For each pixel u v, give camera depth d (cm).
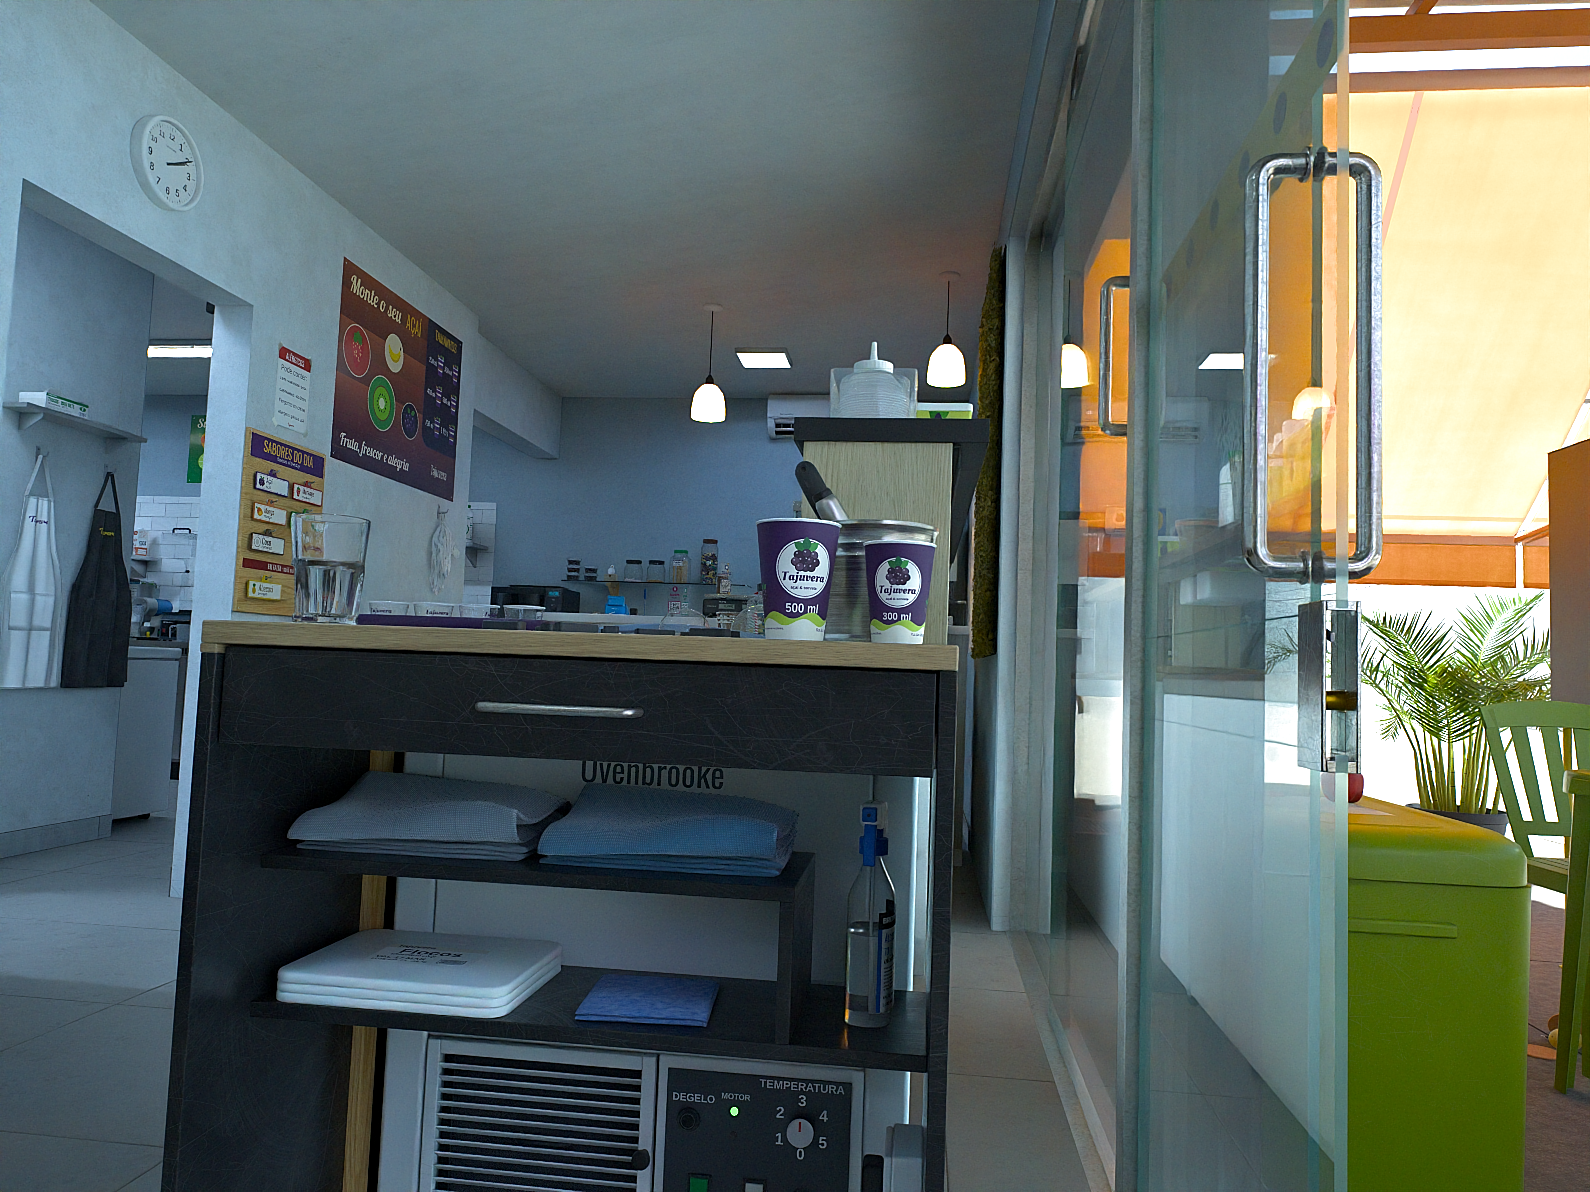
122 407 484.7
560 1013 121.7
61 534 452.5
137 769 521.3
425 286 515.2
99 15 310.5
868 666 105.9
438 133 376.8
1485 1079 181.0
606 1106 141.3
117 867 418.3
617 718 109.5
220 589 378.5
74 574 460.1
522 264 498.8
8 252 282.2
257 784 122.1
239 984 119.9
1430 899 183.5
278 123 373.9
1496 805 524.2
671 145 379.1
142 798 525.3
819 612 111.4
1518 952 181.7
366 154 394.7
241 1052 120.6
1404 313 442.7
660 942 141.5
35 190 293.9
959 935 359.9
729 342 606.7
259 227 387.0
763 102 348.0
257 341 387.8
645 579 730.2
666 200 424.2
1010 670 374.7
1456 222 419.6
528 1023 118.0
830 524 111.3
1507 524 502.5
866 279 501.4
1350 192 417.8
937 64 322.6
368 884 145.7
